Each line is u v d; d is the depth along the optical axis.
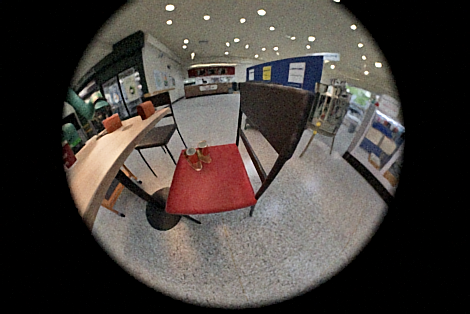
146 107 0.325
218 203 0.284
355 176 0.551
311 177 0.763
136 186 0.339
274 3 0.744
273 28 1.937
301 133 0.131
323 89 0.655
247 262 0.258
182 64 5.800
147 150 1.188
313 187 0.660
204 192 0.320
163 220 0.439
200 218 0.529
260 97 0.230
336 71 3.494
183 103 4.315
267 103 0.202
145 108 0.317
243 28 2.220
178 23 1.384
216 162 0.459
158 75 2.717
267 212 0.563
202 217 0.538
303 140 1.359
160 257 0.192
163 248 0.261
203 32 2.335
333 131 0.721
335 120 0.654
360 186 0.411
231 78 7.888
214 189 0.333
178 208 0.250
